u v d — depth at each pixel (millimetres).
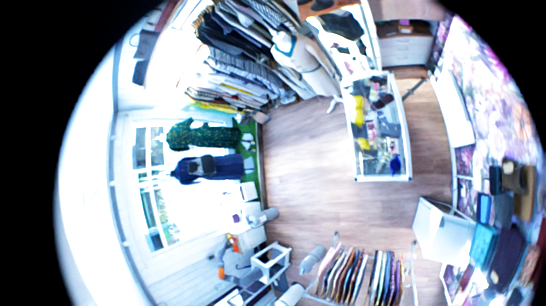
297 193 2595
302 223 2704
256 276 2335
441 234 904
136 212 1266
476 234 592
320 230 2545
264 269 2379
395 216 1839
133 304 600
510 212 214
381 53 939
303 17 334
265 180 2907
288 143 2425
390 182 1771
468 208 929
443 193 1378
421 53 686
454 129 864
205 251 2358
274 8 348
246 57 838
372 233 2080
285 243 3063
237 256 2995
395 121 1243
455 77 479
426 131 1301
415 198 1627
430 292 1672
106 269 380
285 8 400
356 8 317
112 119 617
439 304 1570
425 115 1231
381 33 639
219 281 2524
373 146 1467
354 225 2205
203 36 415
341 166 2080
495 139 333
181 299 1751
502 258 256
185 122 1418
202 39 442
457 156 1042
